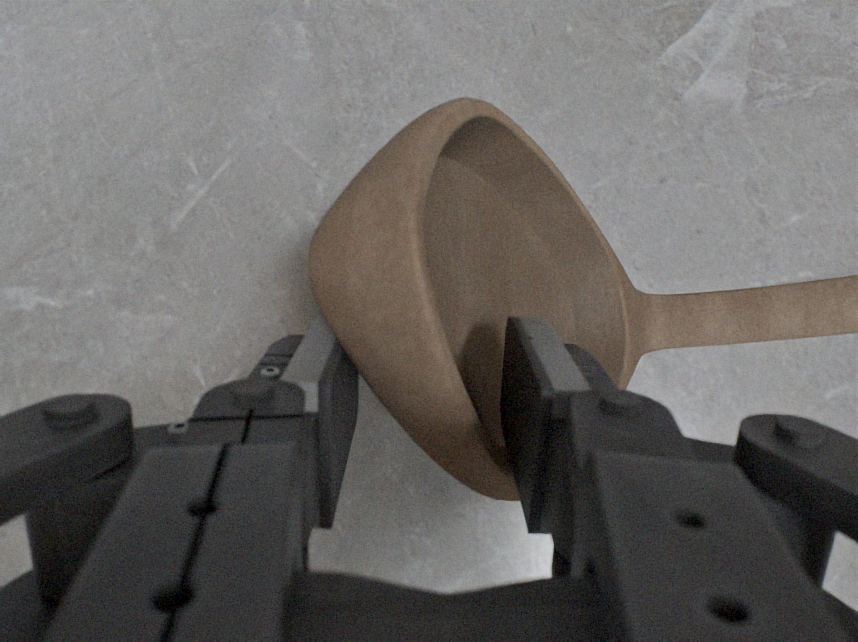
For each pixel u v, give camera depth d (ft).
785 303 0.550
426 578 0.521
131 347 0.549
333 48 0.604
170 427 0.243
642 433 0.226
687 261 0.575
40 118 0.585
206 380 0.546
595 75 0.605
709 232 0.580
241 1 0.611
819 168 0.594
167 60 0.598
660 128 0.597
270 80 0.597
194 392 0.544
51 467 0.197
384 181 0.289
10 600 0.223
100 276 0.560
